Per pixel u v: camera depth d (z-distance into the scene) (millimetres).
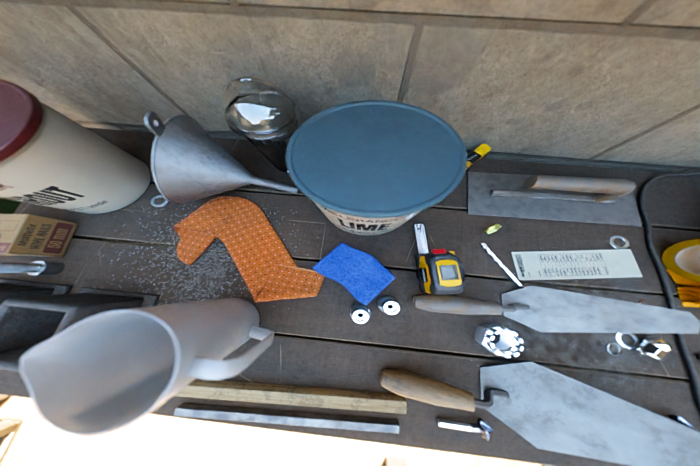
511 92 275
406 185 197
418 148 210
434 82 272
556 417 232
